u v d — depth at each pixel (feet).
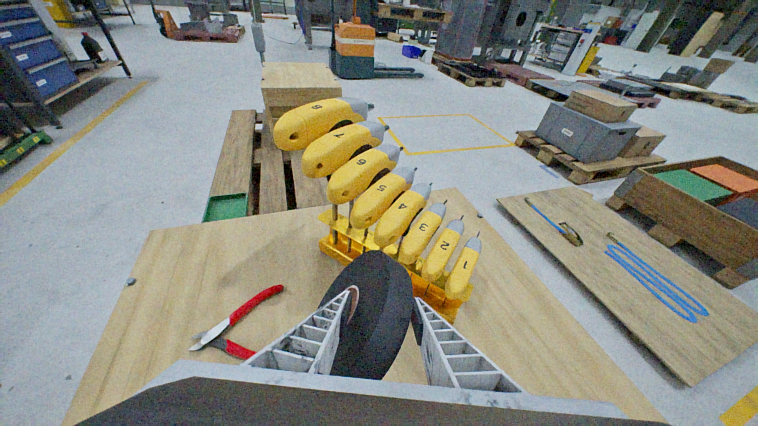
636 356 3.445
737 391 3.201
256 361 0.238
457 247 1.641
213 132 7.268
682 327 3.631
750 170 6.214
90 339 2.999
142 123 7.308
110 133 6.716
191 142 6.729
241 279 1.326
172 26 16.803
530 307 1.355
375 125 1.014
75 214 4.460
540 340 1.222
